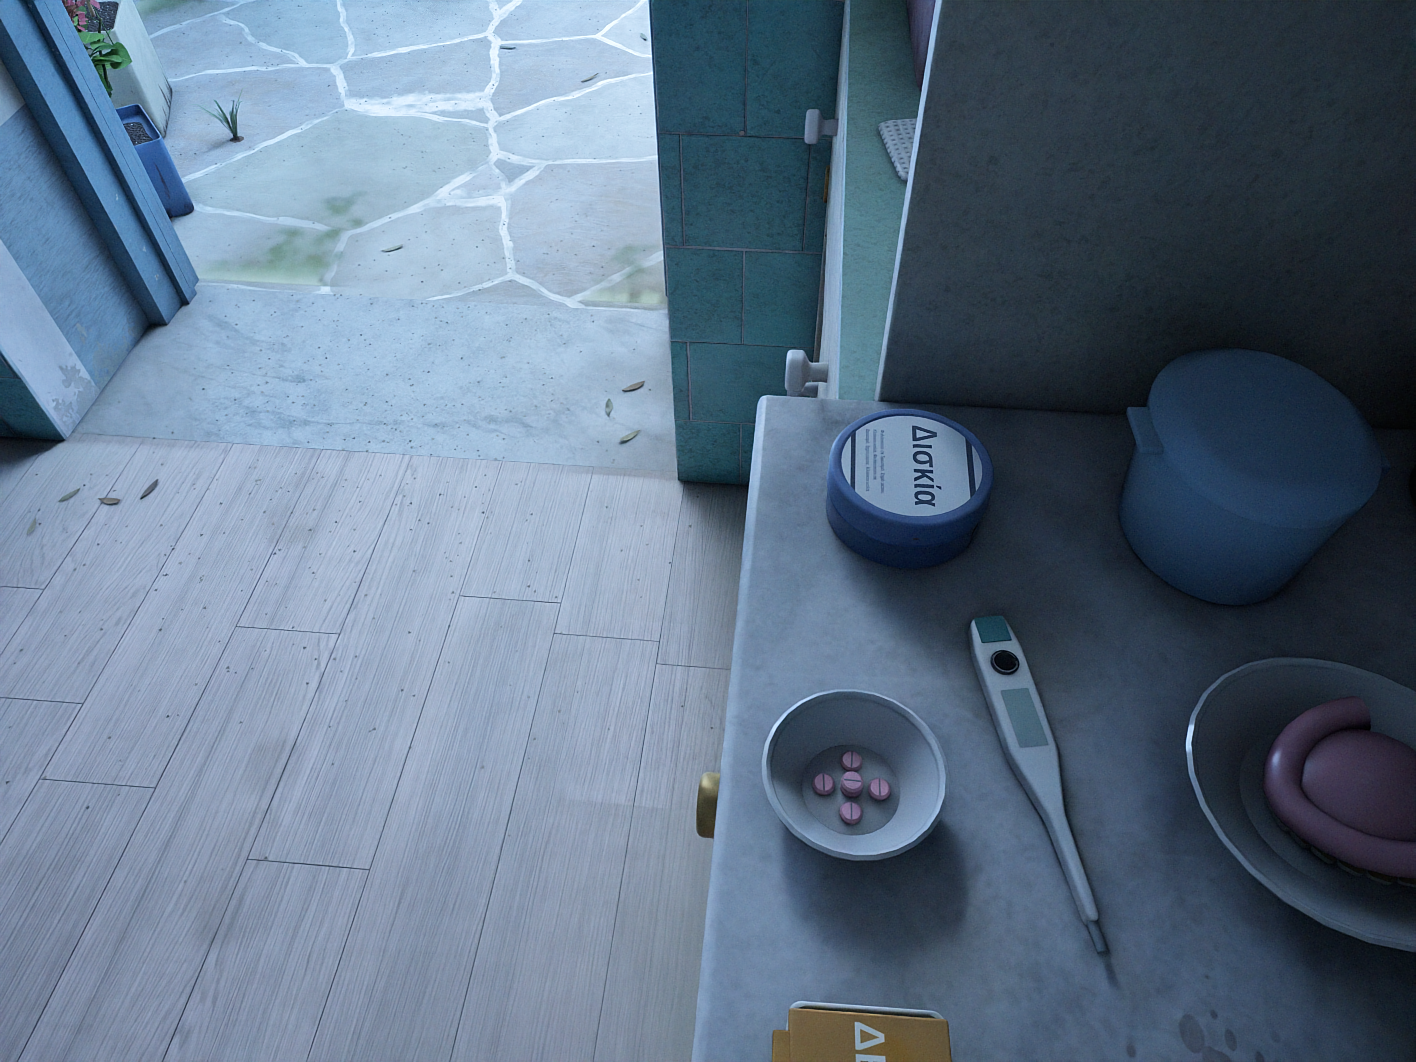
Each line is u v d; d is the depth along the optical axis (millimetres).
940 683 398
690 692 1379
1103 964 330
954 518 413
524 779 1300
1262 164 396
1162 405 403
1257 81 373
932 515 415
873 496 422
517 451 1682
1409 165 391
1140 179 405
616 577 1508
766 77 1118
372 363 1831
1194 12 357
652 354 1836
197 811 1281
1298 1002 323
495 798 1284
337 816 1273
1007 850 355
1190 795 367
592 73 2524
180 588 1509
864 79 777
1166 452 392
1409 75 367
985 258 439
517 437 1703
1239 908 341
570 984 1140
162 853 1247
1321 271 429
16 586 1517
